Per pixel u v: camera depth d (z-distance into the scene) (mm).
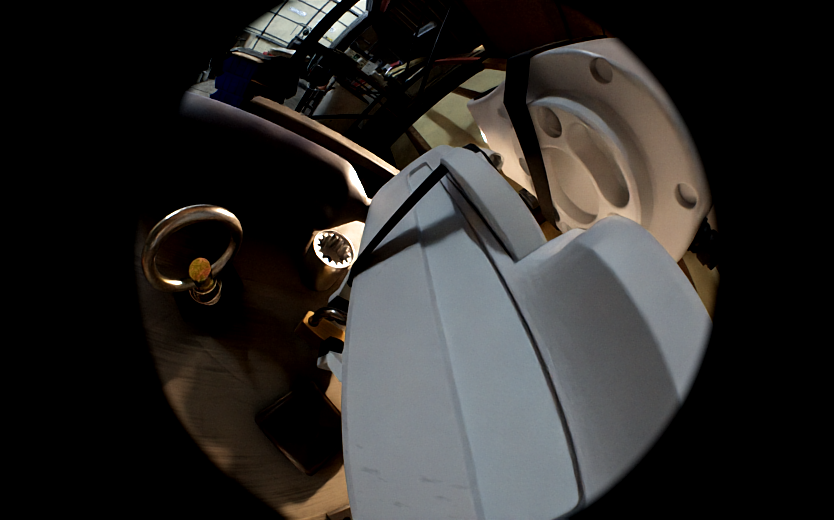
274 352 78
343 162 124
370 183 2015
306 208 111
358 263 68
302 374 85
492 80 1186
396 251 58
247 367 59
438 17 1007
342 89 1103
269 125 71
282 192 92
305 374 86
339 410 87
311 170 100
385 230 57
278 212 102
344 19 1348
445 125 1455
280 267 111
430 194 71
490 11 280
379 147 1285
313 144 103
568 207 58
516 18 247
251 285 86
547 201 64
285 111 266
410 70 2849
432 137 1534
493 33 457
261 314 83
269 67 449
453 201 57
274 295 98
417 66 2636
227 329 59
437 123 1555
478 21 410
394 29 2003
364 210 164
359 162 504
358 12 1271
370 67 1143
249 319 75
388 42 2353
